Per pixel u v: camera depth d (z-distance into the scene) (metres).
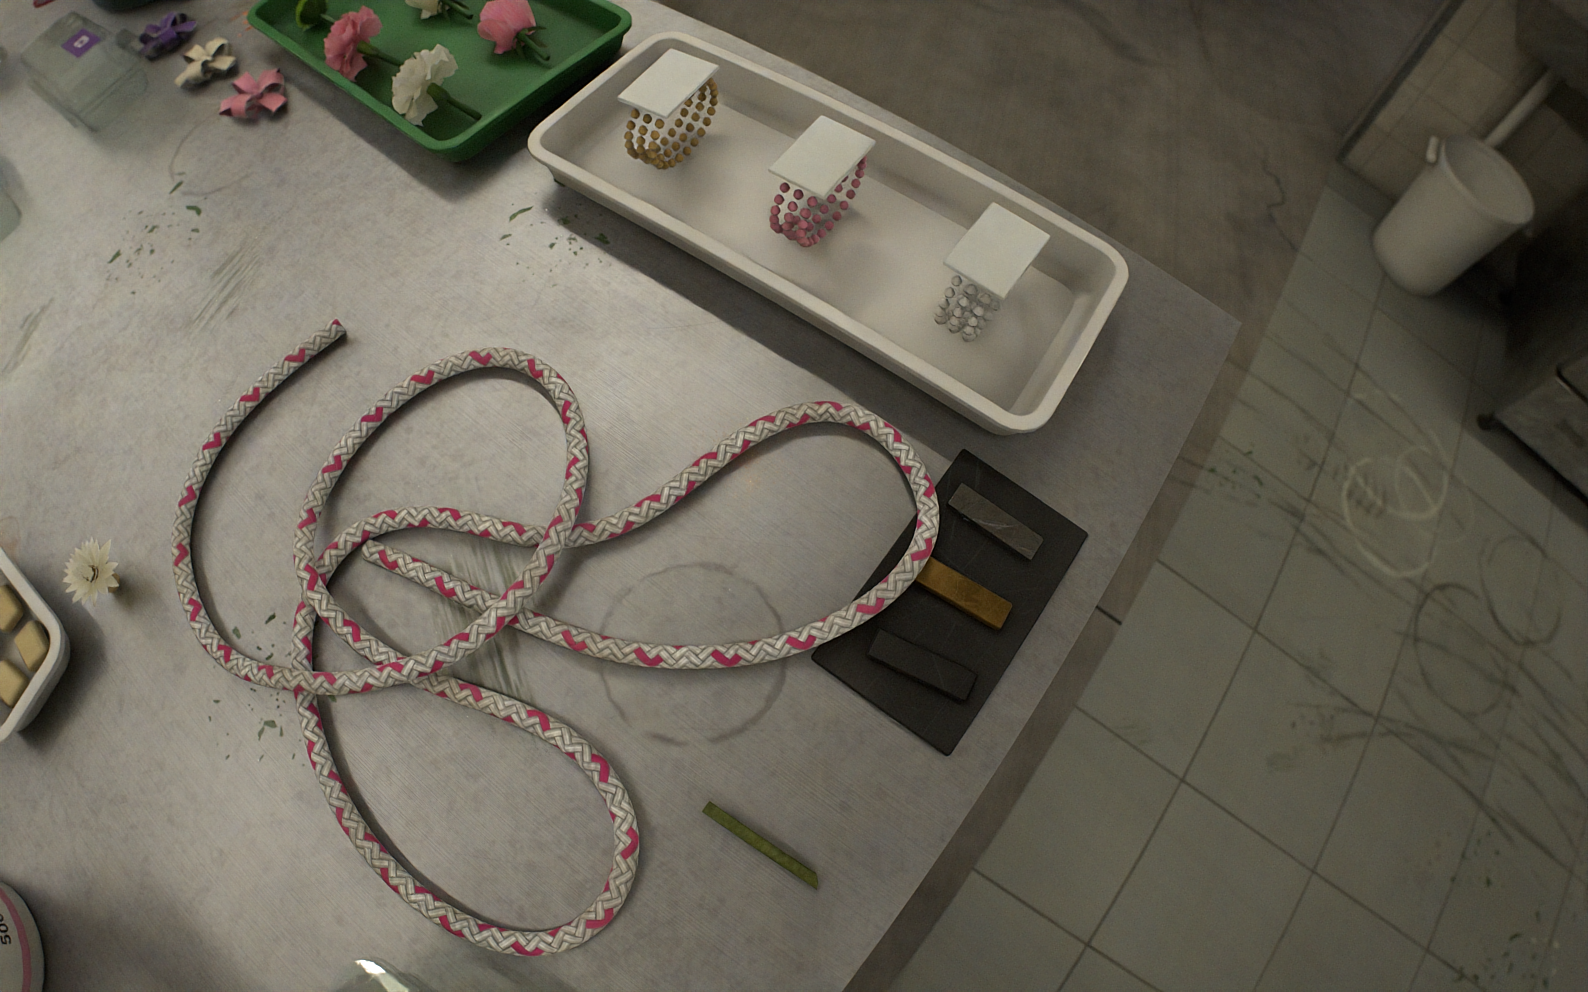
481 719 0.311
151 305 0.388
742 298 0.394
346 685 0.295
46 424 0.357
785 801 0.303
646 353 0.380
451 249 0.403
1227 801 1.137
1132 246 1.563
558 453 0.358
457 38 0.471
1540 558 1.314
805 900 0.288
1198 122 1.739
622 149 0.429
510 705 0.305
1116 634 1.244
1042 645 0.330
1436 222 1.392
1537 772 1.139
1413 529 1.332
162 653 0.313
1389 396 1.450
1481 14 1.215
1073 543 0.344
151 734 0.298
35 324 0.383
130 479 0.346
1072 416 0.374
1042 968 1.040
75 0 0.527
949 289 0.349
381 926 0.275
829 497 0.354
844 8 1.841
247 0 0.506
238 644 0.317
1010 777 1.153
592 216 0.413
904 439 0.356
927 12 1.849
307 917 0.274
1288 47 1.915
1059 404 0.376
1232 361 1.462
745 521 0.348
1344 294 1.551
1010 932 1.062
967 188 0.400
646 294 0.393
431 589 0.325
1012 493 0.353
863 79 1.729
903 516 0.351
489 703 0.304
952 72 1.754
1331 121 1.792
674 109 0.373
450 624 0.326
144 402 0.363
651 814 0.299
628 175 0.421
